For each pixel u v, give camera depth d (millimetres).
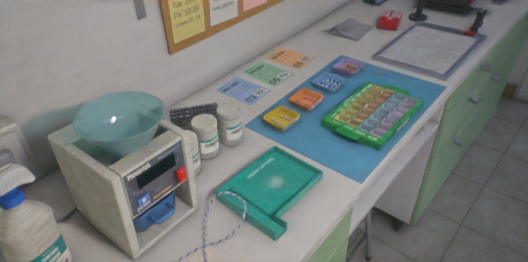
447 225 2034
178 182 834
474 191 2209
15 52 879
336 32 1646
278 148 1055
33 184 1007
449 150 1872
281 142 1110
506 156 2421
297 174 999
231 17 1313
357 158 1054
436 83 1336
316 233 872
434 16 1746
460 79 1358
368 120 1162
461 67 1411
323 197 952
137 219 824
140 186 753
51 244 763
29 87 925
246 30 1414
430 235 1987
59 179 1017
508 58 2106
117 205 734
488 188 2226
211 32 1268
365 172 1013
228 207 929
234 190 960
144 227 850
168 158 782
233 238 865
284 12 1550
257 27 1455
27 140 966
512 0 1835
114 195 719
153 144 773
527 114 2733
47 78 946
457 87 1477
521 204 2142
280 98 1286
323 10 1767
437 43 1528
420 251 1917
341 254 1124
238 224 893
